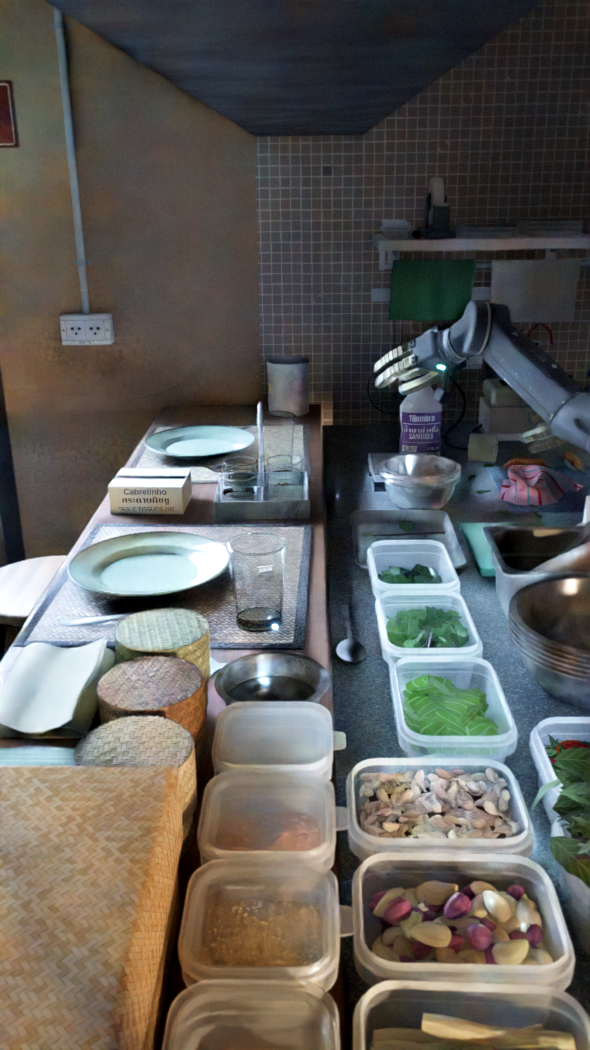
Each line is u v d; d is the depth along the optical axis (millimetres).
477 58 2001
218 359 2255
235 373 2267
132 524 1506
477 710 981
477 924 660
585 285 2170
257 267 2173
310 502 1603
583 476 1875
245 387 2279
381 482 1809
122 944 514
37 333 2242
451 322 2209
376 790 817
